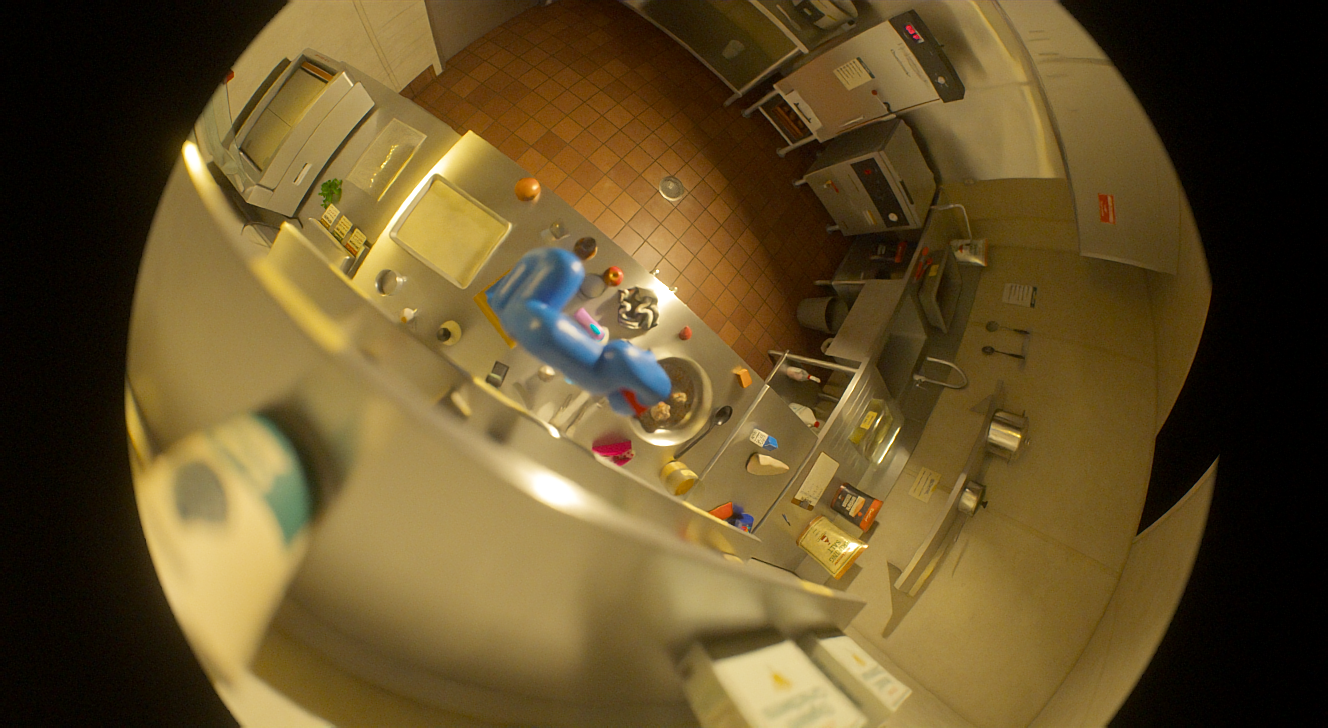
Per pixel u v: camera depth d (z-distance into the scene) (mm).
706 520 756
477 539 199
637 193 1753
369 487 158
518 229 827
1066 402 913
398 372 426
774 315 2348
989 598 848
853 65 970
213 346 66
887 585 1326
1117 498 443
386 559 170
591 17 1216
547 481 235
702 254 2013
